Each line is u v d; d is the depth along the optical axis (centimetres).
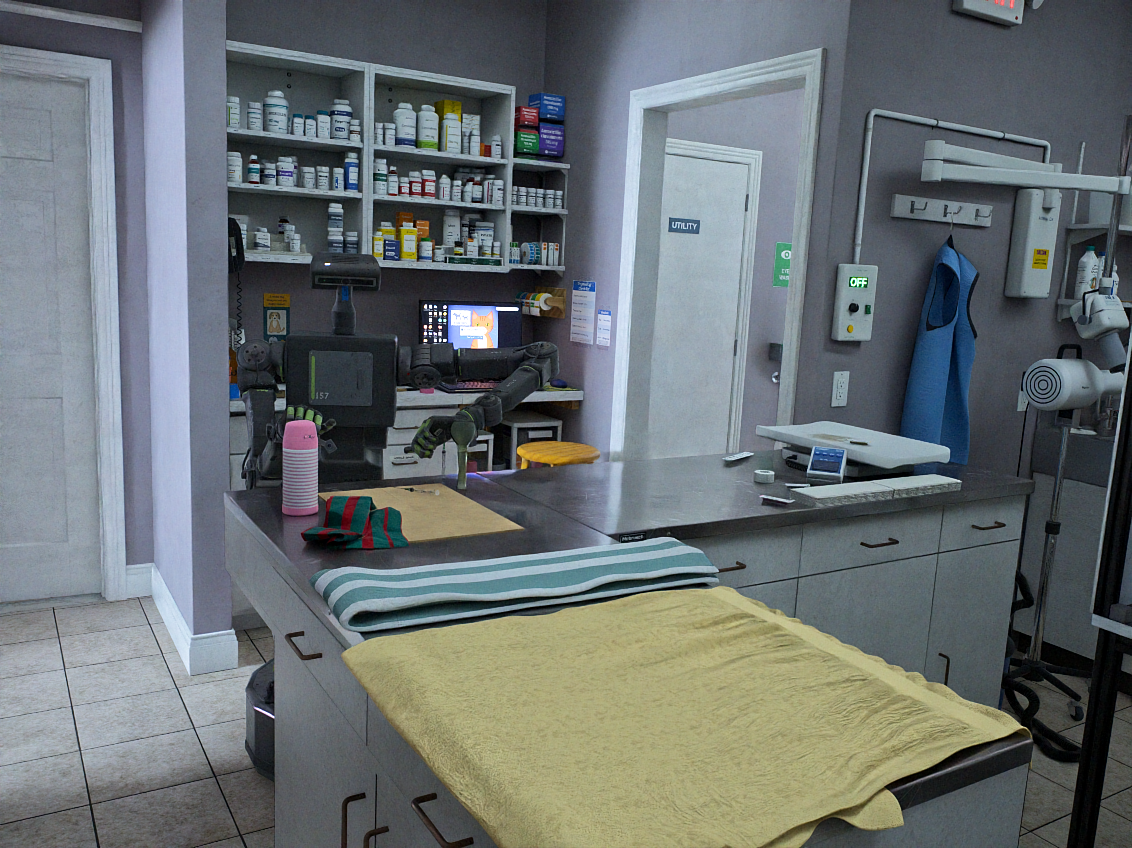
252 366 246.1
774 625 140.5
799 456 271.9
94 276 373.5
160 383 361.7
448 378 257.1
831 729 111.3
